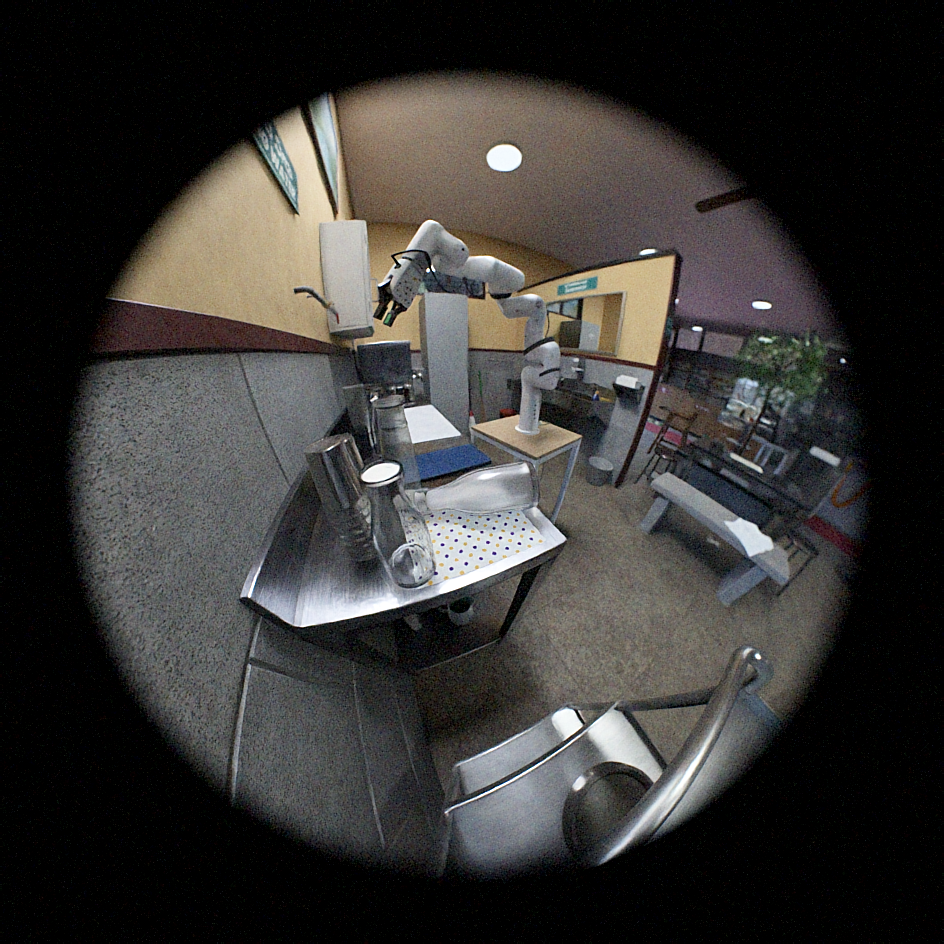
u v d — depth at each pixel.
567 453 2.496
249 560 0.174
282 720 0.105
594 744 0.223
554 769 0.196
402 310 0.460
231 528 0.158
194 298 0.090
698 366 4.116
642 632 0.747
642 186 0.588
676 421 4.024
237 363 0.183
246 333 0.190
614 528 1.419
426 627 0.746
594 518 1.529
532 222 1.461
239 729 0.060
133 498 0.053
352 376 1.160
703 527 1.294
